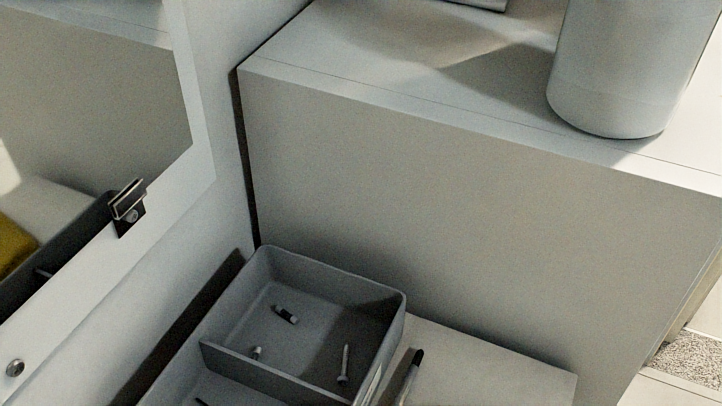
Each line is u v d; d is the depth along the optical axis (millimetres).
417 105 351
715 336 1335
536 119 343
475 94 360
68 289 291
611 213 330
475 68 382
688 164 316
